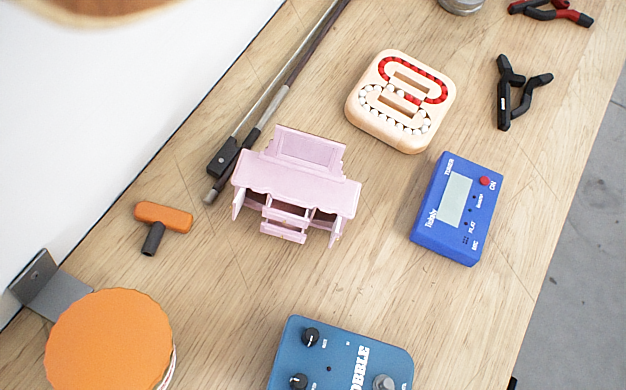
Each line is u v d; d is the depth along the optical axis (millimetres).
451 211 609
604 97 755
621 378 1499
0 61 344
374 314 573
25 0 131
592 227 1695
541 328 1525
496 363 570
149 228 577
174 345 507
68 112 433
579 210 1716
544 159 695
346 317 567
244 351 537
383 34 748
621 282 1626
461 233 600
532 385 1452
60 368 442
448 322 581
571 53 783
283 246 591
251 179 544
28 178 431
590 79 766
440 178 627
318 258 591
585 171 1785
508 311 597
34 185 443
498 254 626
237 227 592
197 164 619
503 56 745
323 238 602
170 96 579
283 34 722
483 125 705
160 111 576
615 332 1554
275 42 714
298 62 705
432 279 600
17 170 414
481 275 611
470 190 626
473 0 768
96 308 465
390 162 659
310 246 595
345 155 654
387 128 654
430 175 659
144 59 494
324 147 516
